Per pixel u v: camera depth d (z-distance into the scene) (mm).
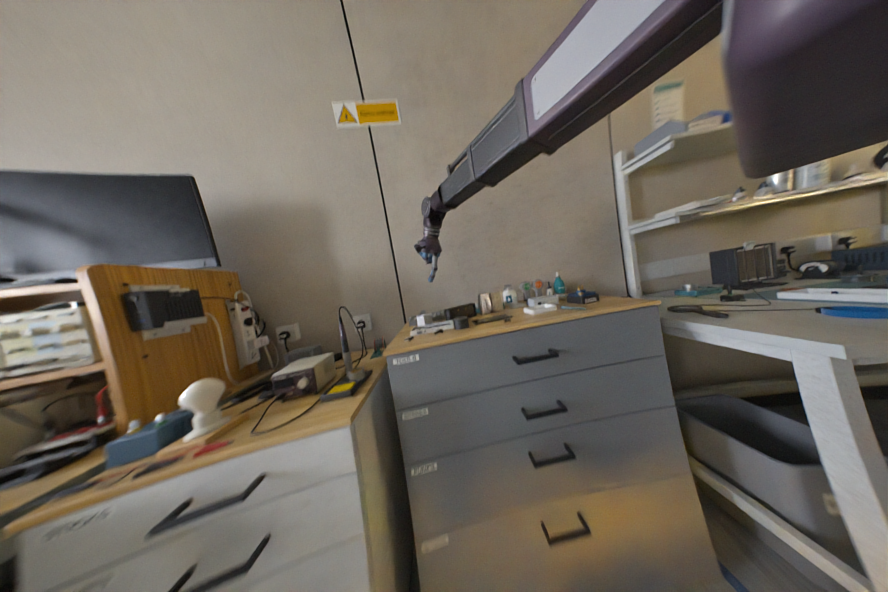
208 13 988
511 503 631
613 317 648
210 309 833
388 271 1082
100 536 452
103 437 622
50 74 953
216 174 999
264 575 479
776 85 106
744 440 928
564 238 1171
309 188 1035
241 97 1001
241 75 1000
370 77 1049
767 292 924
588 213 1181
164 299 684
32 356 620
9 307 758
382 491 610
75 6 957
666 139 928
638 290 1172
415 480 601
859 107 151
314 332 1055
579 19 271
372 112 1049
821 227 1305
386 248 1078
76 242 801
